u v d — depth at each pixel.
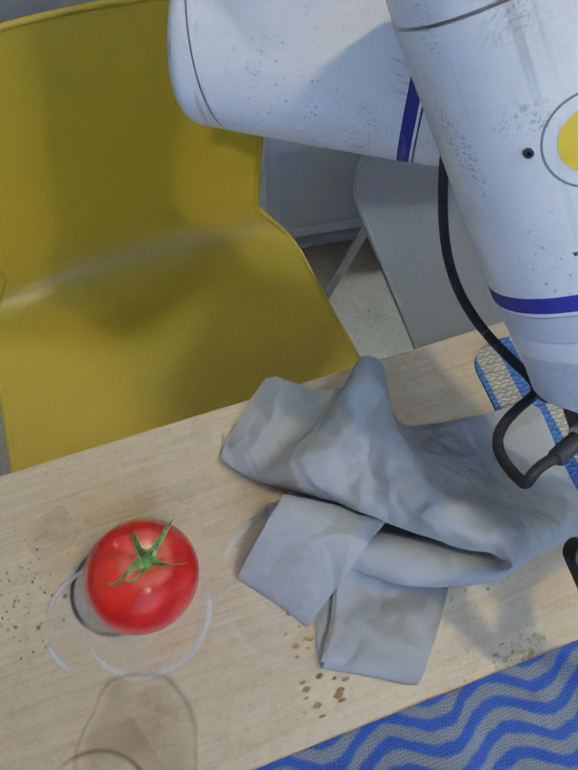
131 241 0.942
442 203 0.338
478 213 0.252
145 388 0.872
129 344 0.908
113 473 0.502
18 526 0.482
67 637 0.443
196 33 0.333
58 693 0.426
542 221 0.231
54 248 0.902
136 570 0.405
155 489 0.496
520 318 0.268
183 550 0.424
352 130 0.350
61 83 0.759
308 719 0.418
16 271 0.889
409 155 0.360
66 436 0.822
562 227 0.228
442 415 0.526
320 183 1.420
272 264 0.956
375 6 0.316
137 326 0.924
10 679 0.430
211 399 0.862
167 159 0.878
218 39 0.332
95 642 0.442
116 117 0.812
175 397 0.865
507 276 0.258
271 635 0.443
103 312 0.930
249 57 0.333
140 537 0.417
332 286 1.397
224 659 0.436
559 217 0.227
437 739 0.411
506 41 0.205
